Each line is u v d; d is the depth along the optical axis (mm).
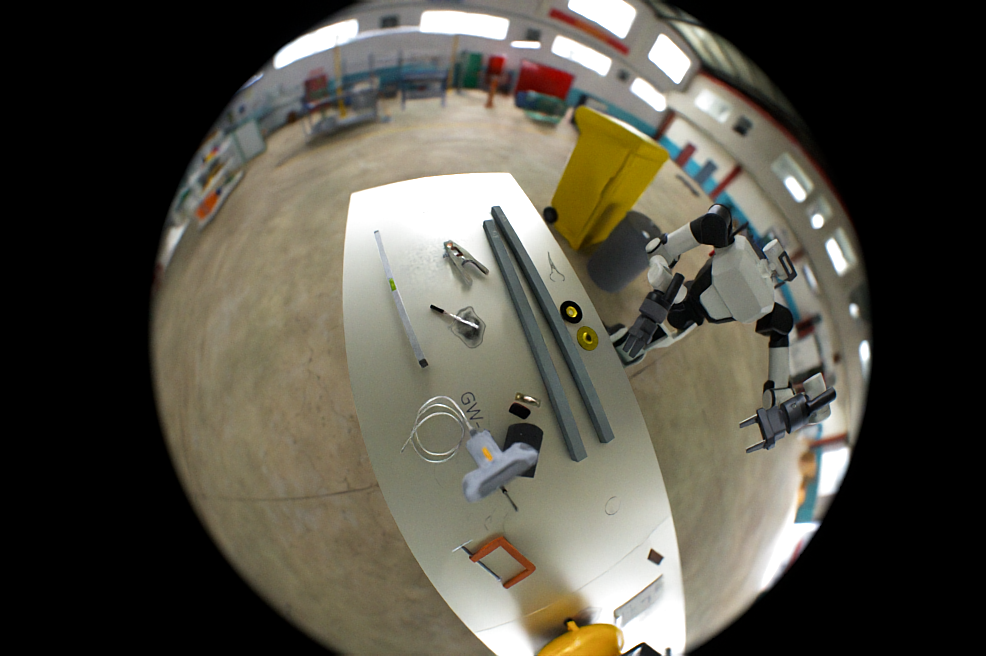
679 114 6947
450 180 989
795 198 2842
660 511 584
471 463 550
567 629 307
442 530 448
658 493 616
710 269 521
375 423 524
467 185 997
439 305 707
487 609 338
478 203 952
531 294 810
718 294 514
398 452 511
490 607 344
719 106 4188
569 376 721
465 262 789
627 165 1190
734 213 7088
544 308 771
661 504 598
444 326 685
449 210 891
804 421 162
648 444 690
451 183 979
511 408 622
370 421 521
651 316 561
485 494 314
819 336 2362
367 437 501
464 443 568
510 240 852
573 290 869
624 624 303
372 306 647
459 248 784
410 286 708
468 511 490
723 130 4644
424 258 763
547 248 929
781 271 290
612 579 438
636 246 1441
